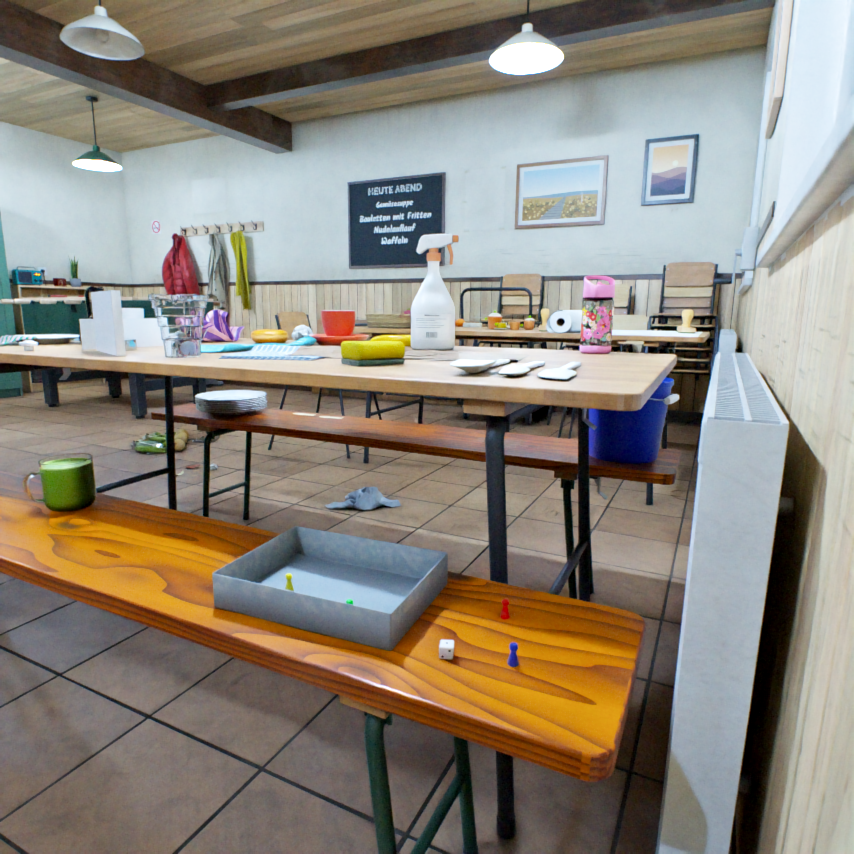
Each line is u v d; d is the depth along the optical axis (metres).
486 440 0.833
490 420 0.839
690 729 0.597
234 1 3.384
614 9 3.288
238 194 6.049
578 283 4.676
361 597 0.770
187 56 4.130
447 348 1.393
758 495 0.531
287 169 5.724
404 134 5.115
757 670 0.818
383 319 3.070
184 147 6.265
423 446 1.656
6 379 5.445
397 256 5.333
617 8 3.281
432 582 0.756
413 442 1.685
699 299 4.179
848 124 0.380
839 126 0.415
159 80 4.302
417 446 1.665
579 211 4.562
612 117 4.351
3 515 1.064
